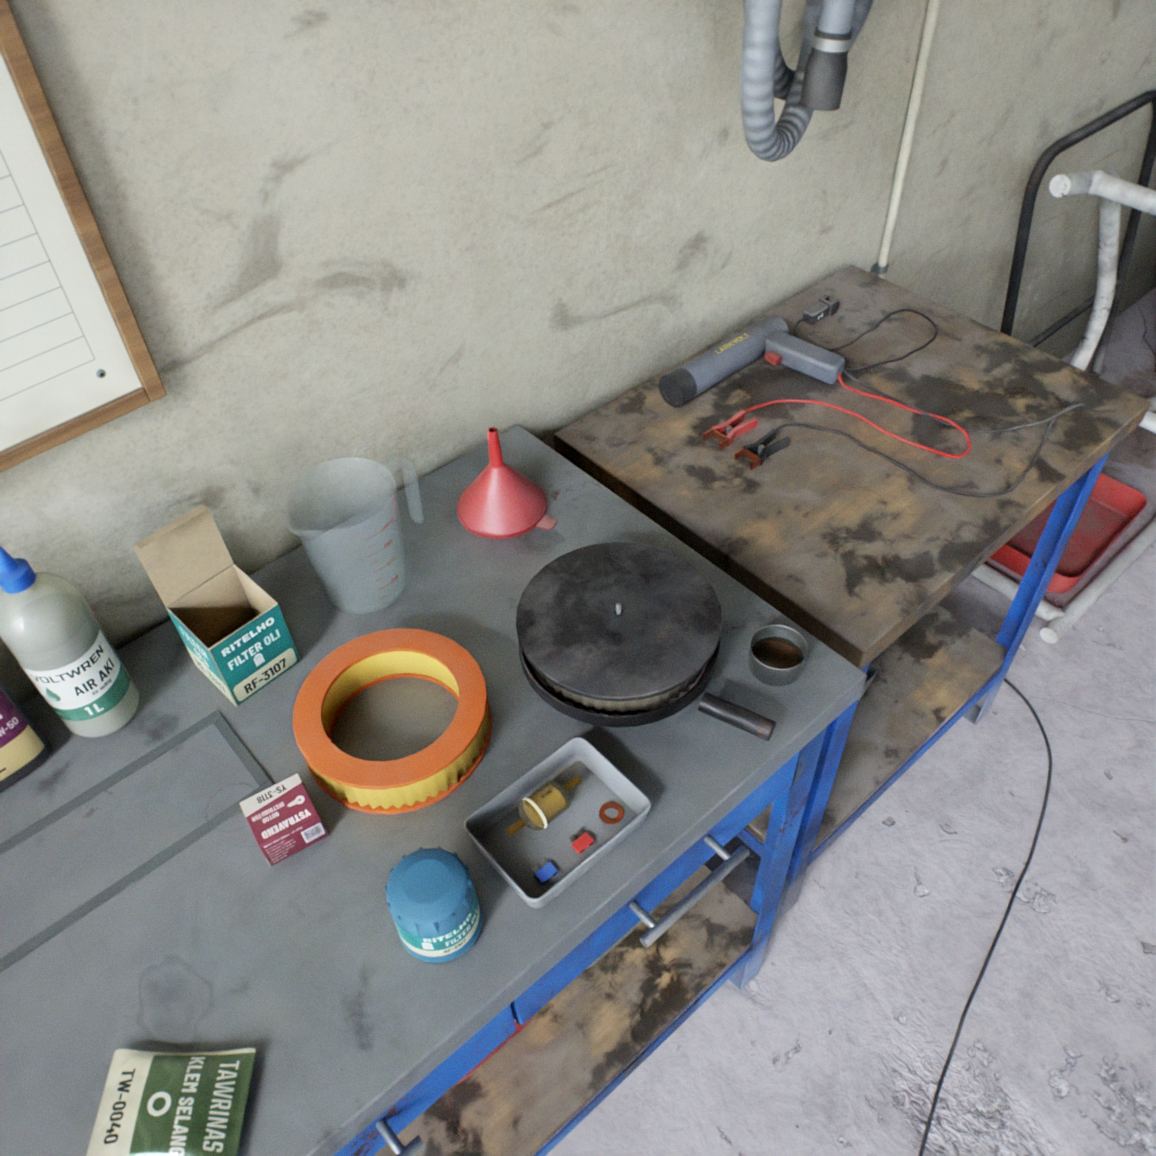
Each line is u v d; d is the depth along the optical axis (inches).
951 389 57.13
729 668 41.20
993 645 73.69
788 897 65.77
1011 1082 59.79
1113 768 74.81
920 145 66.53
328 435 45.81
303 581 45.67
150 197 34.33
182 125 33.70
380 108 38.41
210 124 34.33
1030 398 56.29
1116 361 111.34
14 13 28.54
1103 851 70.13
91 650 37.07
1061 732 77.28
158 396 37.96
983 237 80.86
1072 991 63.42
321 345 42.77
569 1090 53.47
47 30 29.37
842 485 51.71
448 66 39.38
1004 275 87.99
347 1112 29.86
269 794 35.98
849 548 48.50
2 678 40.95
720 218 56.41
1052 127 78.46
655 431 55.43
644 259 53.95
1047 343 105.65
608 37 43.93
